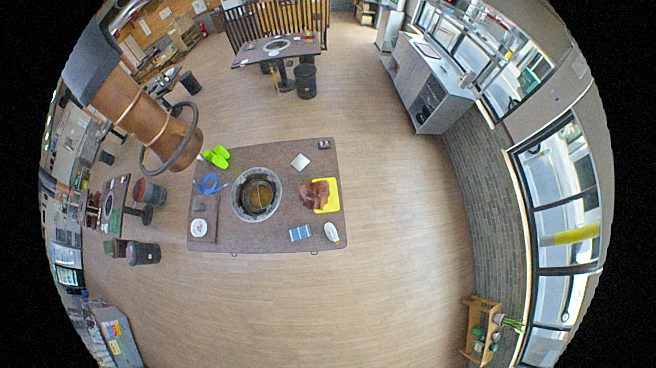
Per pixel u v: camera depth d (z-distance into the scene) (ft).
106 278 3.646
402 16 6.120
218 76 8.221
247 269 4.799
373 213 5.413
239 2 9.032
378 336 4.036
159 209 5.401
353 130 6.512
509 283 2.797
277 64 5.185
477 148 4.530
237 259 4.897
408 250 4.979
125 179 3.331
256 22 6.179
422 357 3.556
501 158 3.516
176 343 3.412
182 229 5.163
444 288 4.454
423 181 5.782
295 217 3.066
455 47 4.213
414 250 4.971
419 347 3.741
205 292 4.431
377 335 4.051
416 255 4.912
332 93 7.252
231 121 6.799
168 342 3.329
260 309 4.365
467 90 3.922
